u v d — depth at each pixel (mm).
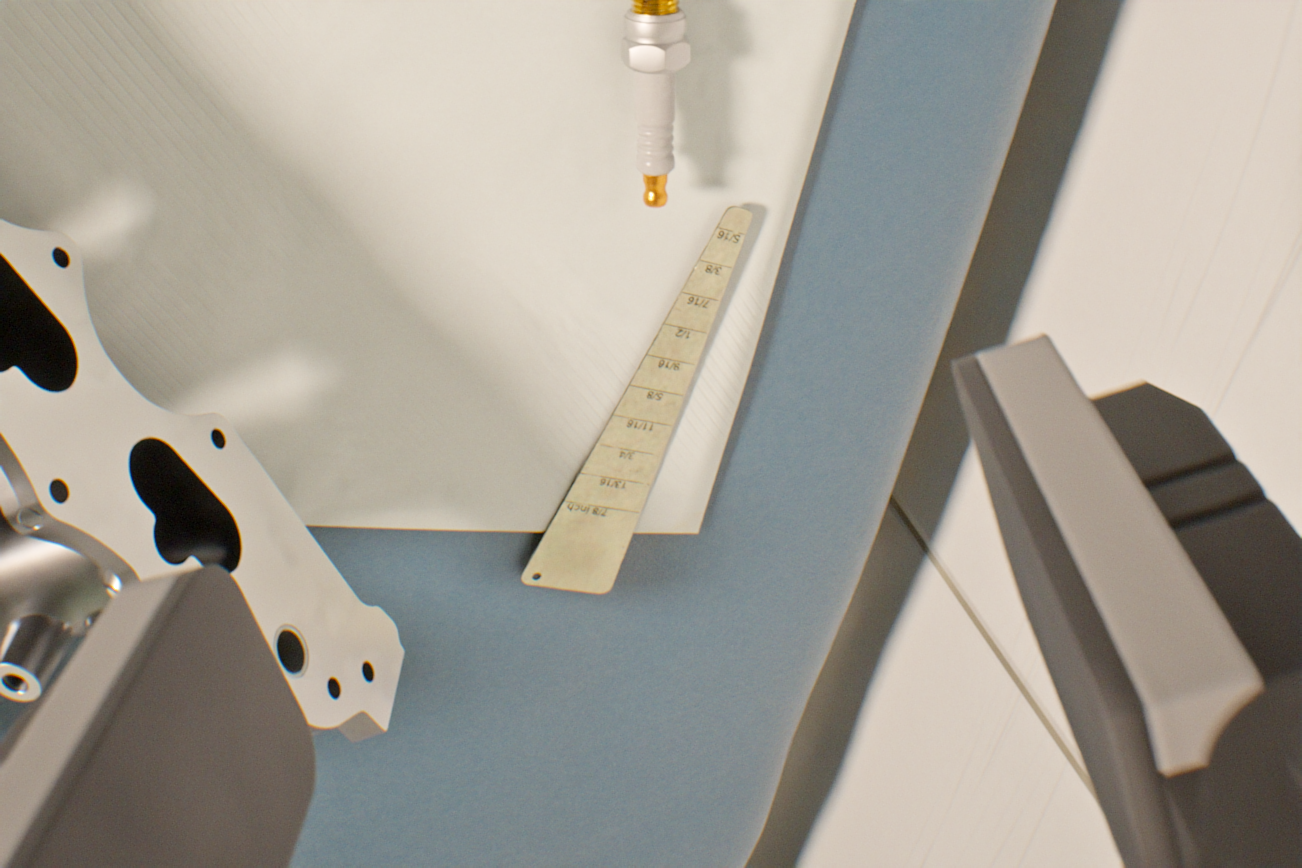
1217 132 325
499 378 307
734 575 353
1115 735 51
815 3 296
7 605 230
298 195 278
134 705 76
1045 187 391
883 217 326
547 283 302
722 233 306
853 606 458
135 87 260
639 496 328
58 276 245
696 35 291
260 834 84
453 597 328
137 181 267
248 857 82
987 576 387
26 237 241
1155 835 52
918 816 398
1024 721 358
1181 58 342
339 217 282
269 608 253
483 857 365
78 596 232
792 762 481
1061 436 71
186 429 257
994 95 324
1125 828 57
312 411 296
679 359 316
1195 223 328
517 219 294
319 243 283
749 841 400
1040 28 325
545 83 285
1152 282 340
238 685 89
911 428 360
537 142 289
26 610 231
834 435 346
